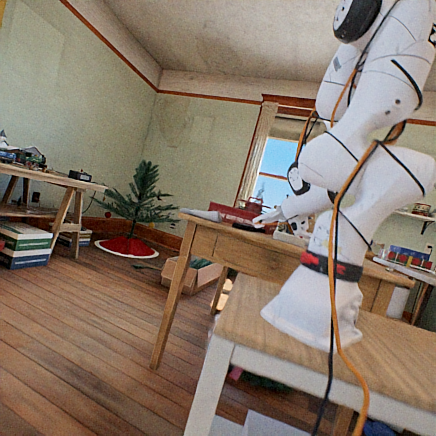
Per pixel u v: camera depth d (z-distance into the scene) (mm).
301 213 797
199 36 2799
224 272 1786
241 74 3336
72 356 1047
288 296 454
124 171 3638
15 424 729
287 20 2258
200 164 3545
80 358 1047
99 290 1714
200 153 3548
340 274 463
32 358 982
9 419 738
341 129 481
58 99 2512
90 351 1104
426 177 438
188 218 1017
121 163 3539
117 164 3475
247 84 3343
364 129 461
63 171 2772
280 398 1132
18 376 888
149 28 2900
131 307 1600
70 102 2630
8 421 732
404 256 1301
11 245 1670
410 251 1303
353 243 471
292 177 775
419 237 2689
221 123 3454
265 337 383
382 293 816
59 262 2010
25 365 941
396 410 340
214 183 3471
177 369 1140
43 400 824
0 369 897
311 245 524
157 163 3776
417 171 440
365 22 477
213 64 3279
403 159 447
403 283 773
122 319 1432
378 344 478
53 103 2479
